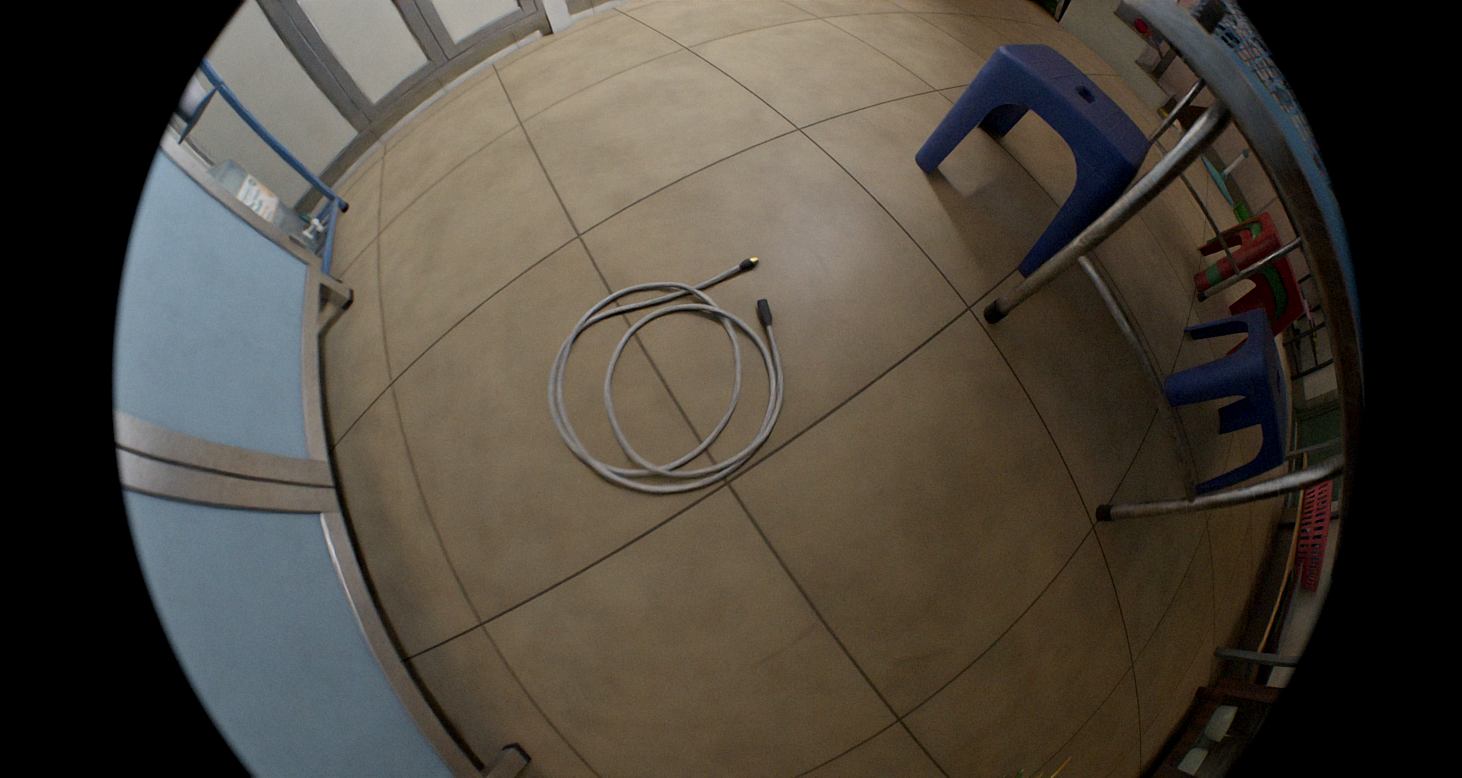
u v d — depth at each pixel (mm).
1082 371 428
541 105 579
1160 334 444
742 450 412
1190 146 98
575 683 341
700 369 435
